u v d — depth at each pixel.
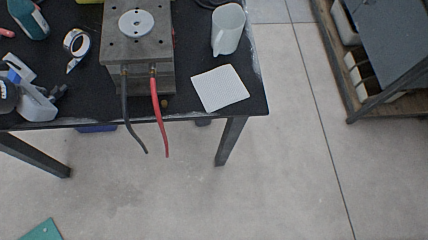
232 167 1.706
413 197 1.683
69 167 1.633
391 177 1.730
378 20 1.499
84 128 1.667
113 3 0.787
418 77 1.316
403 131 1.872
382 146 1.817
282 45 2.135
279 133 1.818
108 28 0.748
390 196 1.678
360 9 1.637
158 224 1.546
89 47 0.950
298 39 2.170
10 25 0.990
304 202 1.637
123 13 0.773
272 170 1.710
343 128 1.858
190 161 1.708
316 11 2.174
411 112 1.777
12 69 0.676
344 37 1.954
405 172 1.748
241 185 1.661
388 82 1.455
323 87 1.990
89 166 1.663
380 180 1.718
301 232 1.565
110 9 0.777
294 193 1.657
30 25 0.899
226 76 0.927
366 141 1.826
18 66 0.662
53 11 1.028
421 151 1.816
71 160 1.673
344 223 1.598
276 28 2.207
